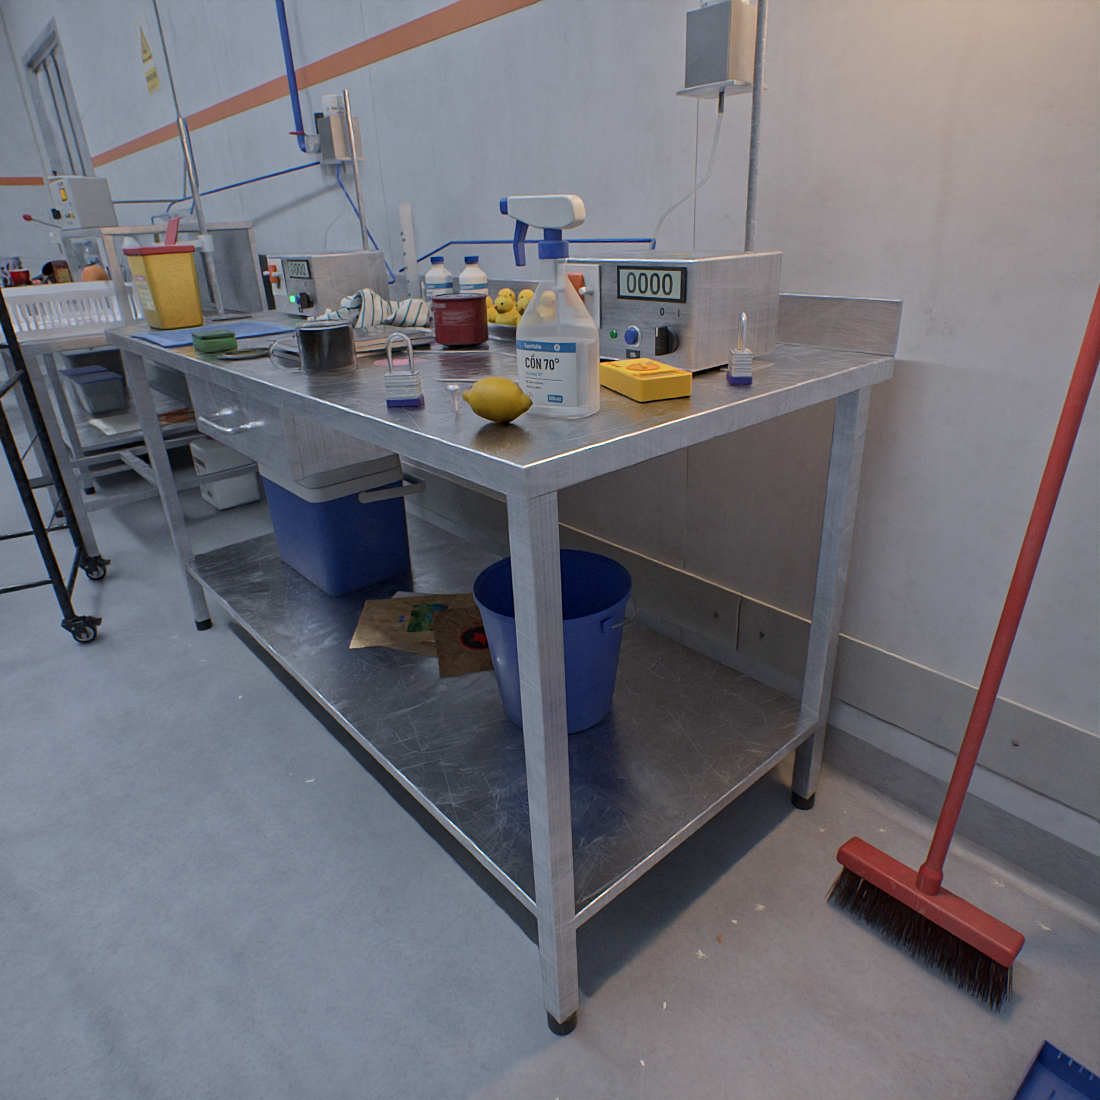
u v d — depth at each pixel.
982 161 0.990
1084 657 1.080
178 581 2.489
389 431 0.836
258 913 1.261
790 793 1.472
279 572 2.000
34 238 5.512
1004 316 1.026
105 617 2.273
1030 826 1.218
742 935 1.186
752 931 1.191
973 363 1.075
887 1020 1.050
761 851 1.341
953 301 1.070
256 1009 1.104
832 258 1.187
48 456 2.329
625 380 0.893
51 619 2.275
